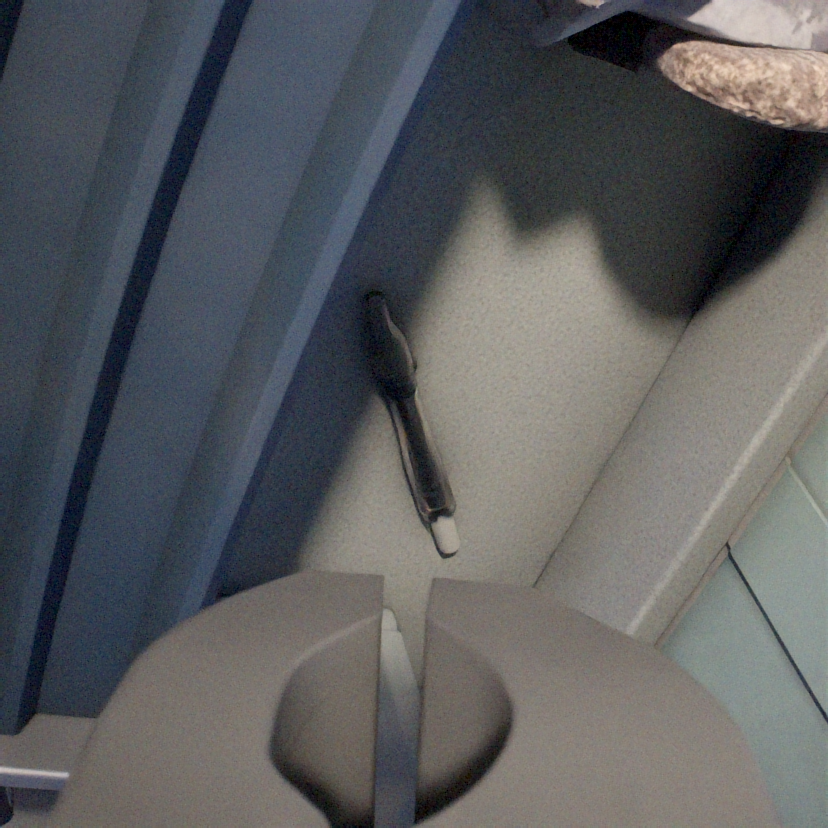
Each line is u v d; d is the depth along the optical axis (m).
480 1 0.294
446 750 0.133
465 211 0.333
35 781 0.230
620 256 0.365
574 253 0.358
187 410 0.208
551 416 0.398
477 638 0.129
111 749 0.089
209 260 0.191
